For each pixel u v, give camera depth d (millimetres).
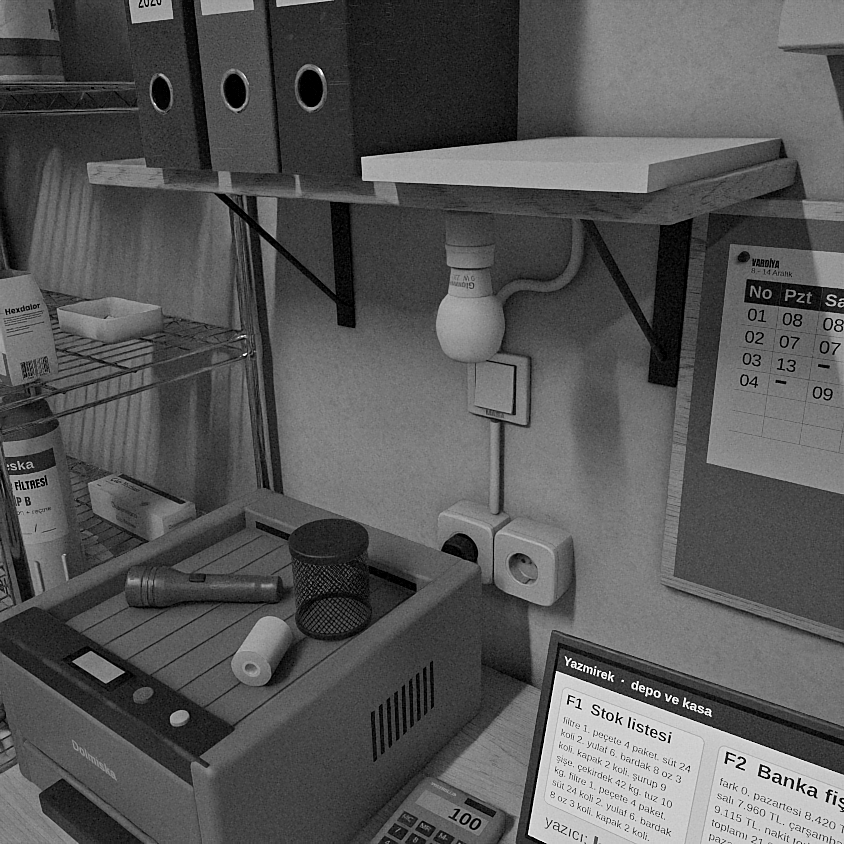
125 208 1286
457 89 710
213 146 702
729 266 745
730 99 719
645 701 737
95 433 1549
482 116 750
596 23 769
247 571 992
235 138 685
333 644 856
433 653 890
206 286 1224
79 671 775
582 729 768
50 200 1406
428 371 1016
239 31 648
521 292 904
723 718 702
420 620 856
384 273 1012
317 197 677
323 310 1094
